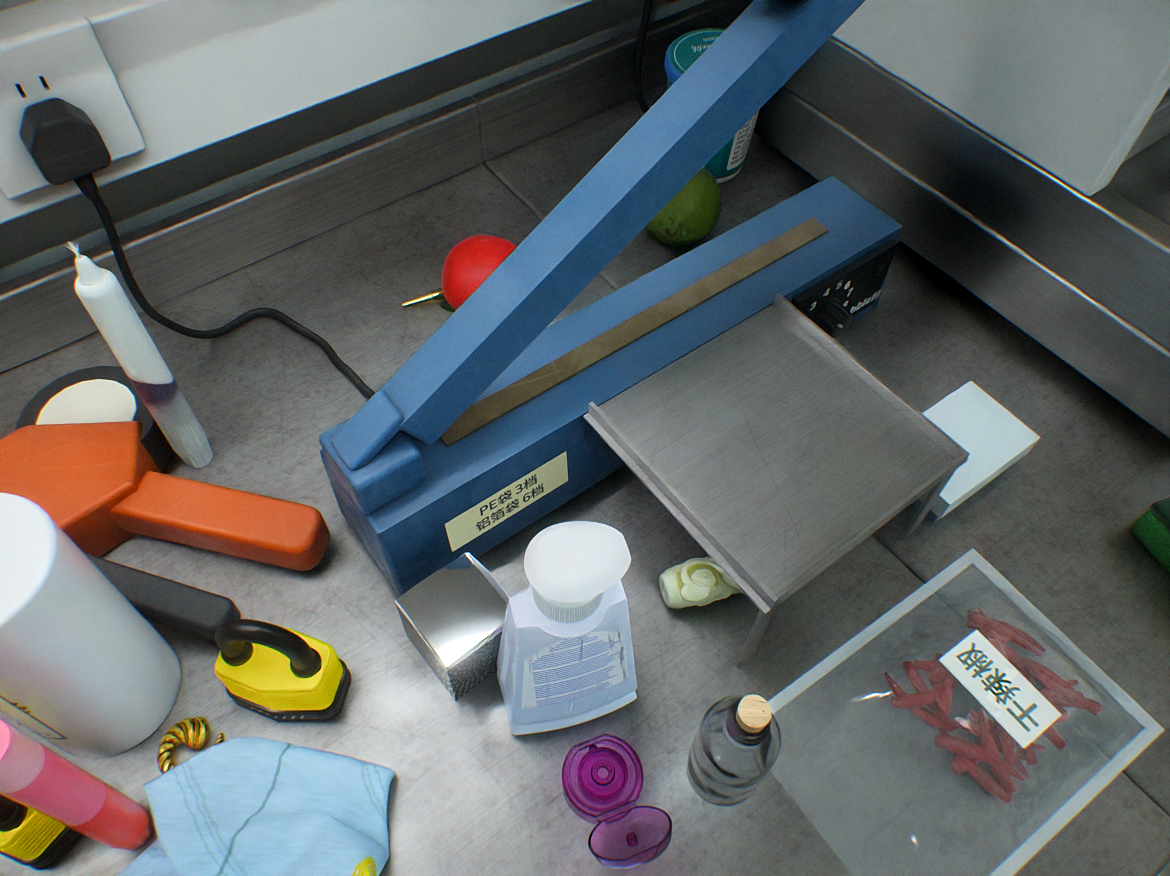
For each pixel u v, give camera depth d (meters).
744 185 0.767
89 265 0.446
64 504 0.516
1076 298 0.608
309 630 0.523
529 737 0.490
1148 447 0.615
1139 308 0.574
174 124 0.566
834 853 0.460
